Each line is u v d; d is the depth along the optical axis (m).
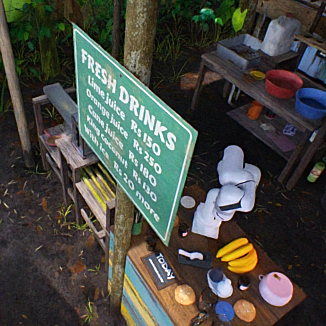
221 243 1.678
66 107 2.511
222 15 5.097
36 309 2.262
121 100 1.008
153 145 0.934
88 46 1.077
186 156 0.813
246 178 1.247
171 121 0.817
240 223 2.817
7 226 2.709
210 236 1.698
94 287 2.383
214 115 3.853
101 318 2.234
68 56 4.452
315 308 2.339
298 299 1.493
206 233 1.691
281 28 2.925
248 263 1.547
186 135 0.784
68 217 2.792
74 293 2.348
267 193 3.060
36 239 2.636
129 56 0.909
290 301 1.485
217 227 1.671
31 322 2.202
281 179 3.133
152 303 1.569
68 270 2.465
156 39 4.901
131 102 0.958
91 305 2.294
